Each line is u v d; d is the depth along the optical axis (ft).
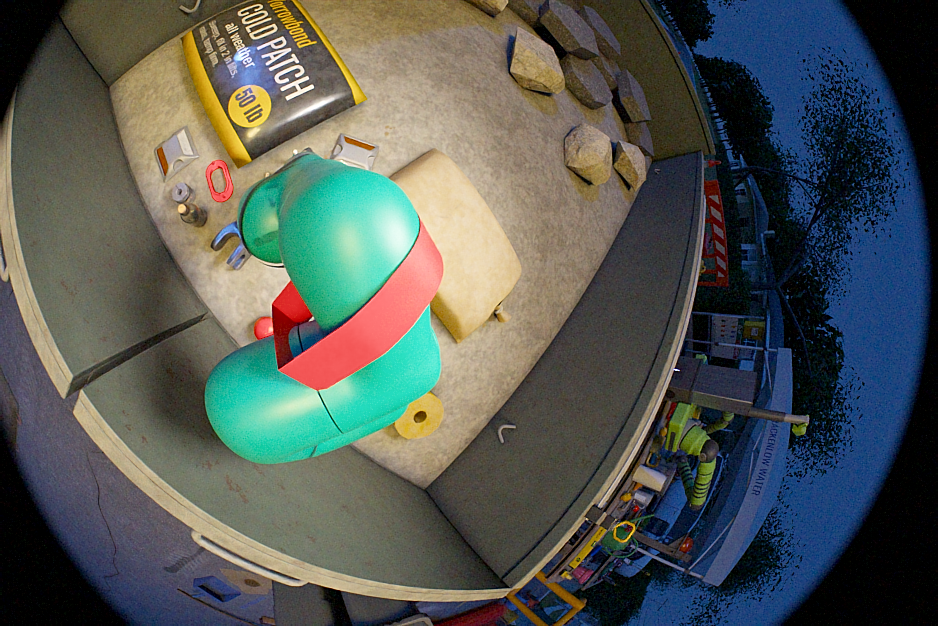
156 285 0.825
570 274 3.105
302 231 0.334
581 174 3.060
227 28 0.911
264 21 1.055
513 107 2.625
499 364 2.553
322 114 1.499
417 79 2.034
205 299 1.295
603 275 3.276
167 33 0.672
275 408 0.368
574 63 2.925
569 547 3.383
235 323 1.412
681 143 4.234
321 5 1.468
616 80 3.728
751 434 8.341
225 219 1.359
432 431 2.010
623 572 10.158
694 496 2.303
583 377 2.281
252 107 1.169
